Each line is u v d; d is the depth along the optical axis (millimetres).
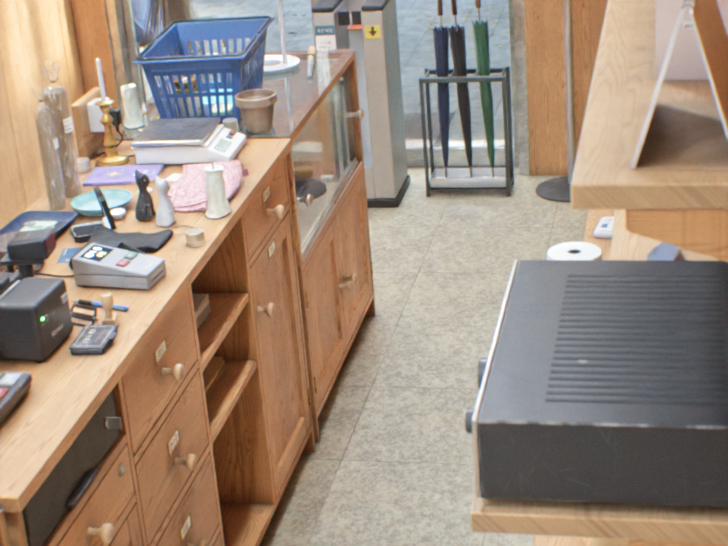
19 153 5928
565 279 1797
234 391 3545
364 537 3839
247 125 3999
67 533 2554
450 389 4559
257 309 3686
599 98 1605
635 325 1663
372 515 3933
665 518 1483
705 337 1621
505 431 1489
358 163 4881
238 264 3601
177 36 4385
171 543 3076
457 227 5812
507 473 1507
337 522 3916
